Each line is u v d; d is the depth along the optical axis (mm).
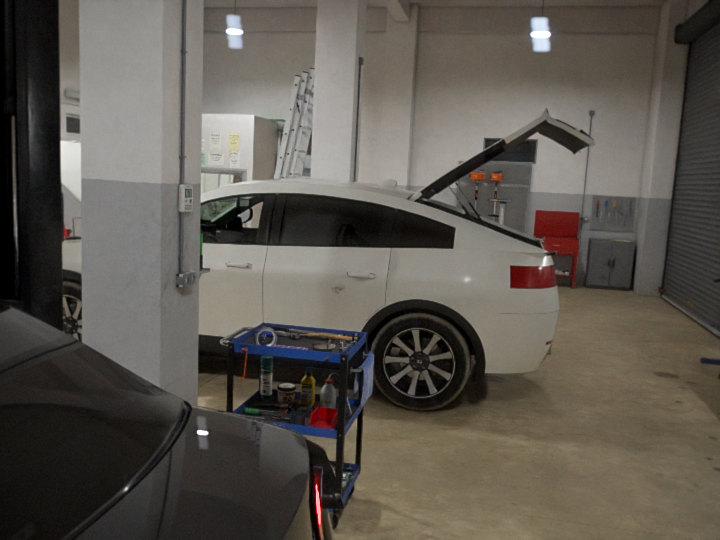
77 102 10760
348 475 3526
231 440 1653
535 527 3409
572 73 11737
